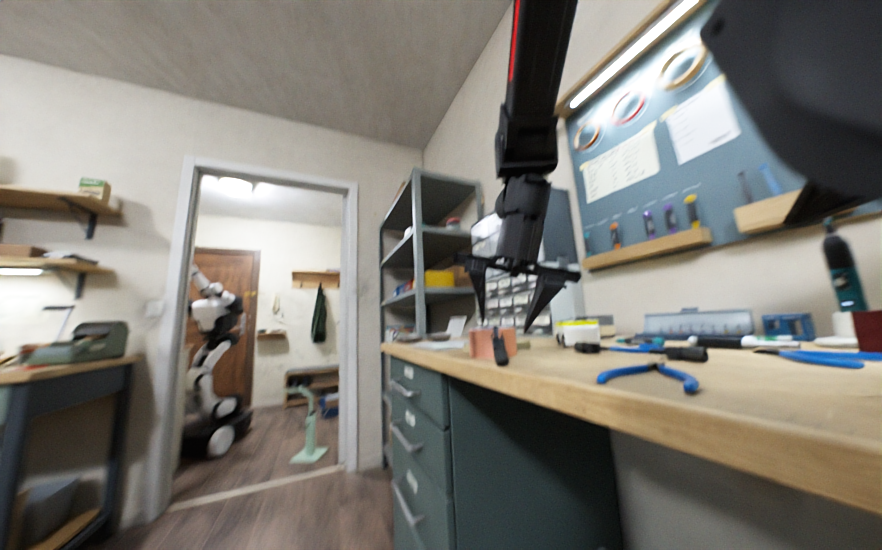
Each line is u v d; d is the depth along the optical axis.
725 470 0.558
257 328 3.457
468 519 0.554
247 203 3.185
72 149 1.416
